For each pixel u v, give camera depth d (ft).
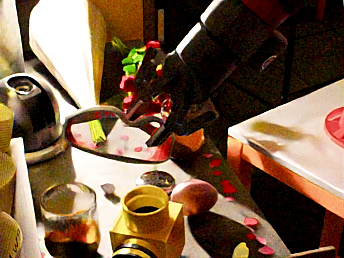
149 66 2.572
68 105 4.185
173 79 2.505
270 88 10.091
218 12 2.311
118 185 3.334
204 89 2.447
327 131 3.738
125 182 3.360
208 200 3.003
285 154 3.554
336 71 10.715
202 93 2.452
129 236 2.571
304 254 2.182
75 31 4.229
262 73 10.629
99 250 2.860
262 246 2.887
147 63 2.566
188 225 3.027
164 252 2.548
